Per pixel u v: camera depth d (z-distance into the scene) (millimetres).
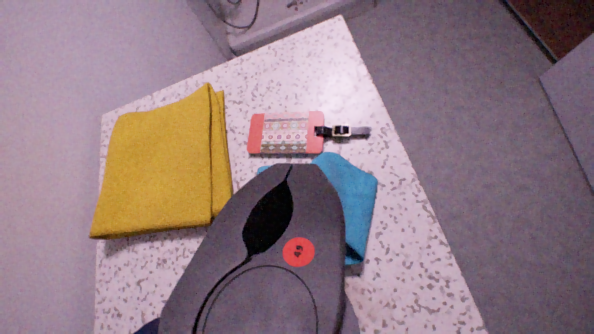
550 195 865
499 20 1107
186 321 73
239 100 289
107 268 267
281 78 282
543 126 935
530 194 882
